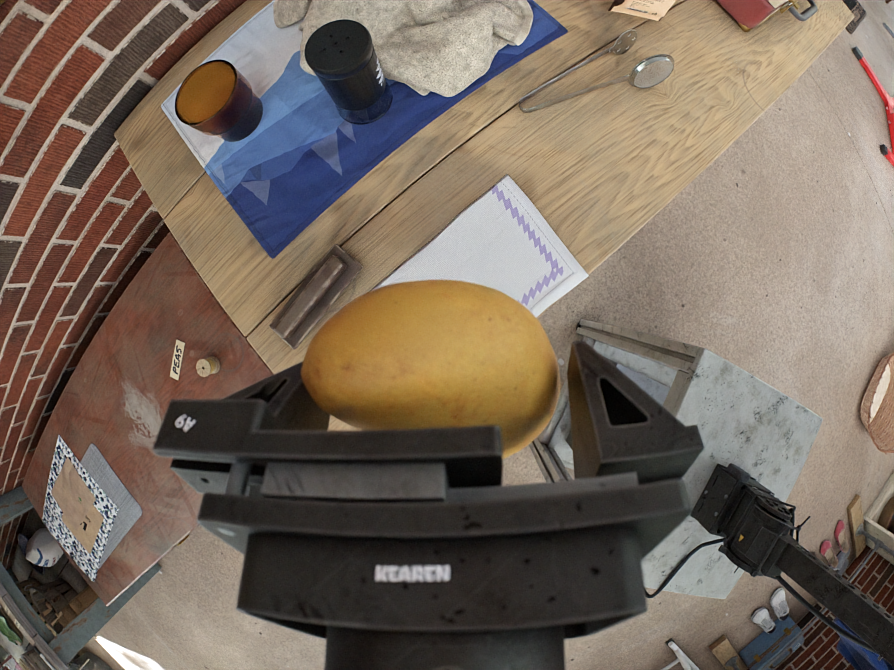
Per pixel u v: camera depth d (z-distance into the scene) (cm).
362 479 8.8
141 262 83.4
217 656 139.9
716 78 42.3
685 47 42.1
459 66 40.2
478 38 38.6
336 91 36.2
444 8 38.7
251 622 135.7
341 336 11.2
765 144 110.6
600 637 130.9
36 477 79.7
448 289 12.3
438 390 11.2
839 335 115.9
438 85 41.5
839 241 112.2
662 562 56.6
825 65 102.7
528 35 43.0
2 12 12.2
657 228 116.1
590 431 11.9
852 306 114.4
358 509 8.1
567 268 45.7
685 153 43.9
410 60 40.4
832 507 122.9
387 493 8.6
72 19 23.7
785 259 114.6
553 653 7.2
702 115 43.1
